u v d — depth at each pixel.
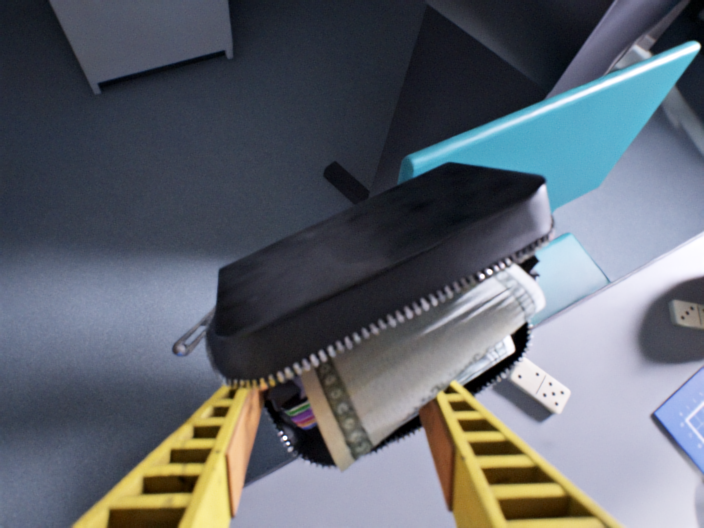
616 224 1.382
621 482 0.361
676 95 1.664
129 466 0.963
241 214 1.246
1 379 1.003
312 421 0.146
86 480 0.942
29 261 1.122
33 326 1.058
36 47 1.406
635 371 0.403
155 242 1.182
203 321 0.165
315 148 1.368
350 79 1.502
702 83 1.712
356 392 0.111
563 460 0.363
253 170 1.309
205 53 1.395
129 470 0.959
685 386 0.399
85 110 1.329
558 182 0.593
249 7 1.590
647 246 1.362
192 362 1.067
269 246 0.161
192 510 0.076
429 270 0.106
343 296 0.105
